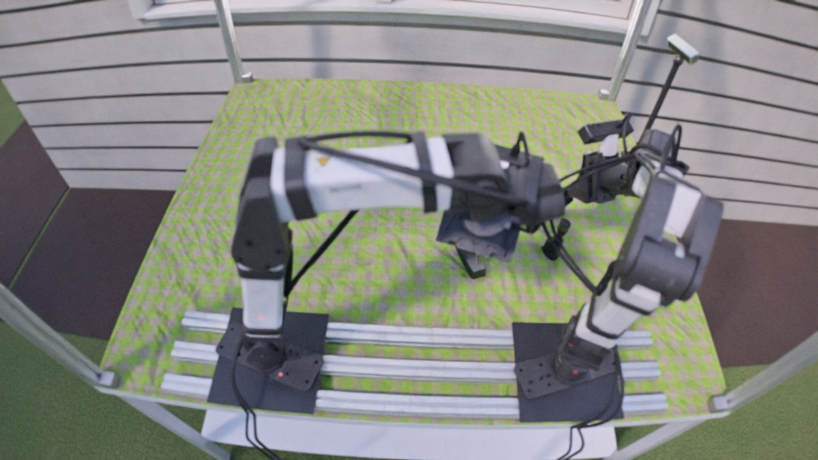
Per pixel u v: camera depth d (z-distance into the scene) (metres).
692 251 0.442
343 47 1.548
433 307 0.902
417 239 1.013
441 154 0.456
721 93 1.569
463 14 1.397
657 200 0.458
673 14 1.348
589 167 0.684
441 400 0.749
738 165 1.854
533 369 0.771
